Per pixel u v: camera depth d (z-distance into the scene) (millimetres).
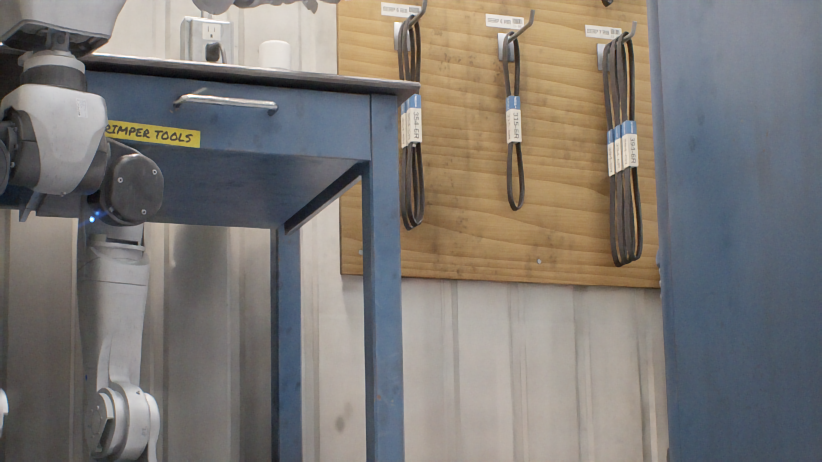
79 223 2224
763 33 1269
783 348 1223
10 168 2096
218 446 2962
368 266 2433
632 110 3276
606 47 3361
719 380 1311
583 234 3297
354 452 3055
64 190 2139
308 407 3047
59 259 2917
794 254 1214
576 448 3226
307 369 3060
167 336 2966
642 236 3226
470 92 3261
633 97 3279
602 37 3398
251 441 2986
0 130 2089
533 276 3238
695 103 1367
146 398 2142
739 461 1277
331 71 3179
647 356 3331
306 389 3052
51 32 2186
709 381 1326
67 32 2178
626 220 3232
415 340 3141
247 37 3127
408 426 3104
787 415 1215
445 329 3178
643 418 3303
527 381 3213
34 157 2089
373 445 2376
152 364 2950
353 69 3176
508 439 3175
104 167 2150
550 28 3356
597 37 3394
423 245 3163
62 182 2120
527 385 3211
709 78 1346
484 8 3308
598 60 3382
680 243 1382
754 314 1265
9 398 2841
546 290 3265
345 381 3074
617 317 3313
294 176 2539
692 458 1348
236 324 3025
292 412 2921
